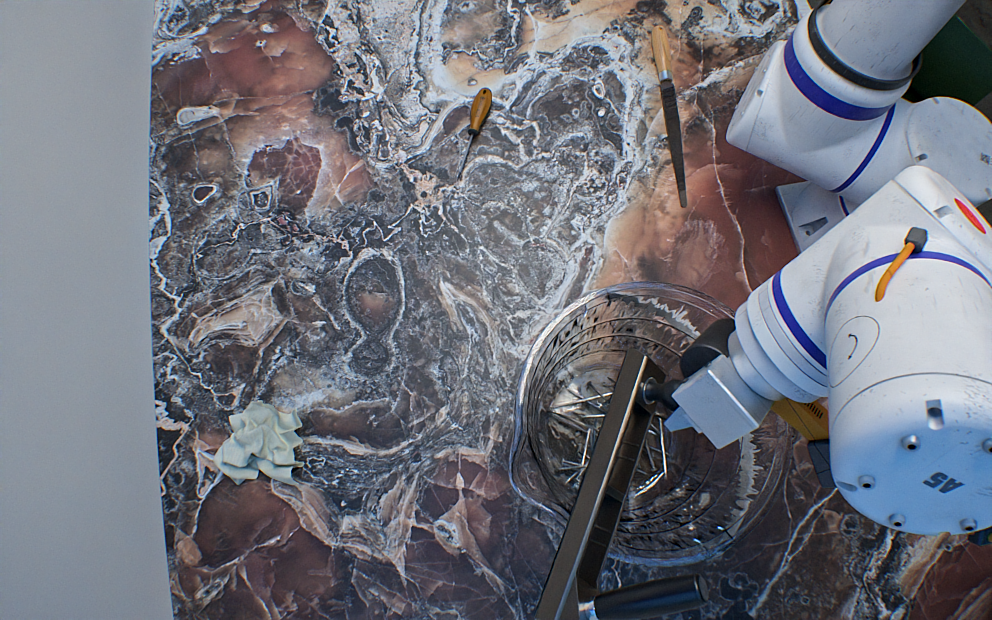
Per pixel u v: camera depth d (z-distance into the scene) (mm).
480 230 965
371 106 1031
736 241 962
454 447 866
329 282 938
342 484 850
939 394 229
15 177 638
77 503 648
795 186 978
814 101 673
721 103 1038
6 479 542
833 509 840
